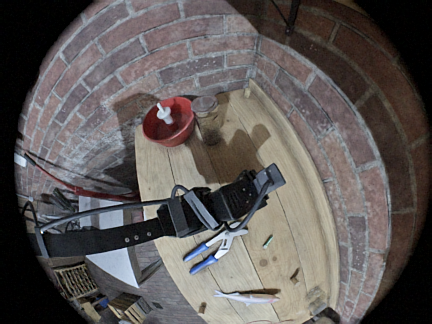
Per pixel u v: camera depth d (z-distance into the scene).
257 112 0.446
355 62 0.064
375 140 0.098
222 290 0.248
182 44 0.230
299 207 0.333
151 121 0.374
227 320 0.182
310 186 0.340
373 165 0.114
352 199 0.184
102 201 0.322
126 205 0.114
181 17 0.136
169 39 0.194
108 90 0.231
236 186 0.180
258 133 0.415
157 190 0.358
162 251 0.293
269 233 0.313
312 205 0.331
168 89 0.379
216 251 0.299
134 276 0.233
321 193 0.291
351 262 0.140
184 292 0.240
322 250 0.272
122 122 0.397
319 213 0.311
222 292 0.246
